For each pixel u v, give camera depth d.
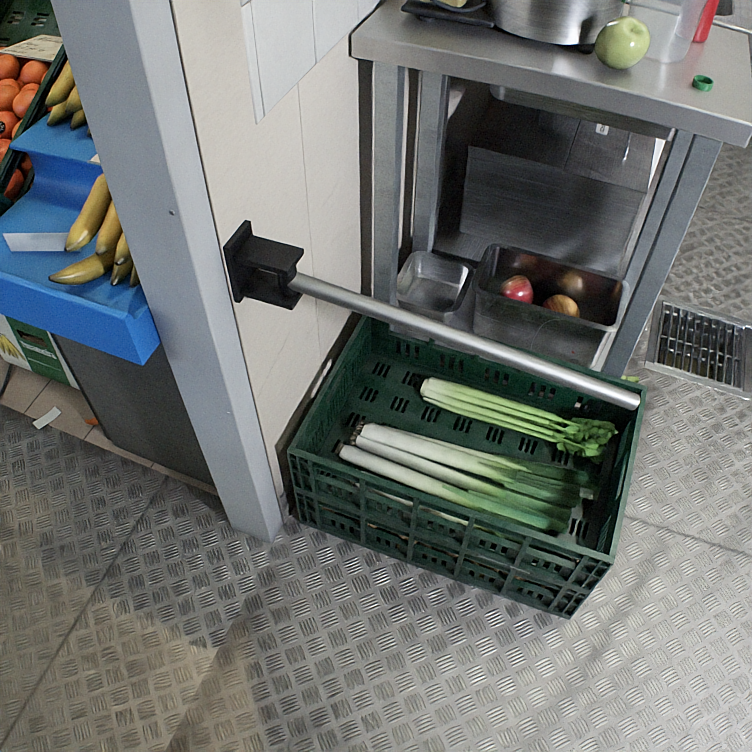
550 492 1.272
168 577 1.375
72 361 1.312
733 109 0.857
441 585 1.367
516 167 1.557
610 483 1.317
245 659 1.271
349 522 1.358
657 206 1.293
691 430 1.597
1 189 1.031
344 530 1.409
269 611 1.333
